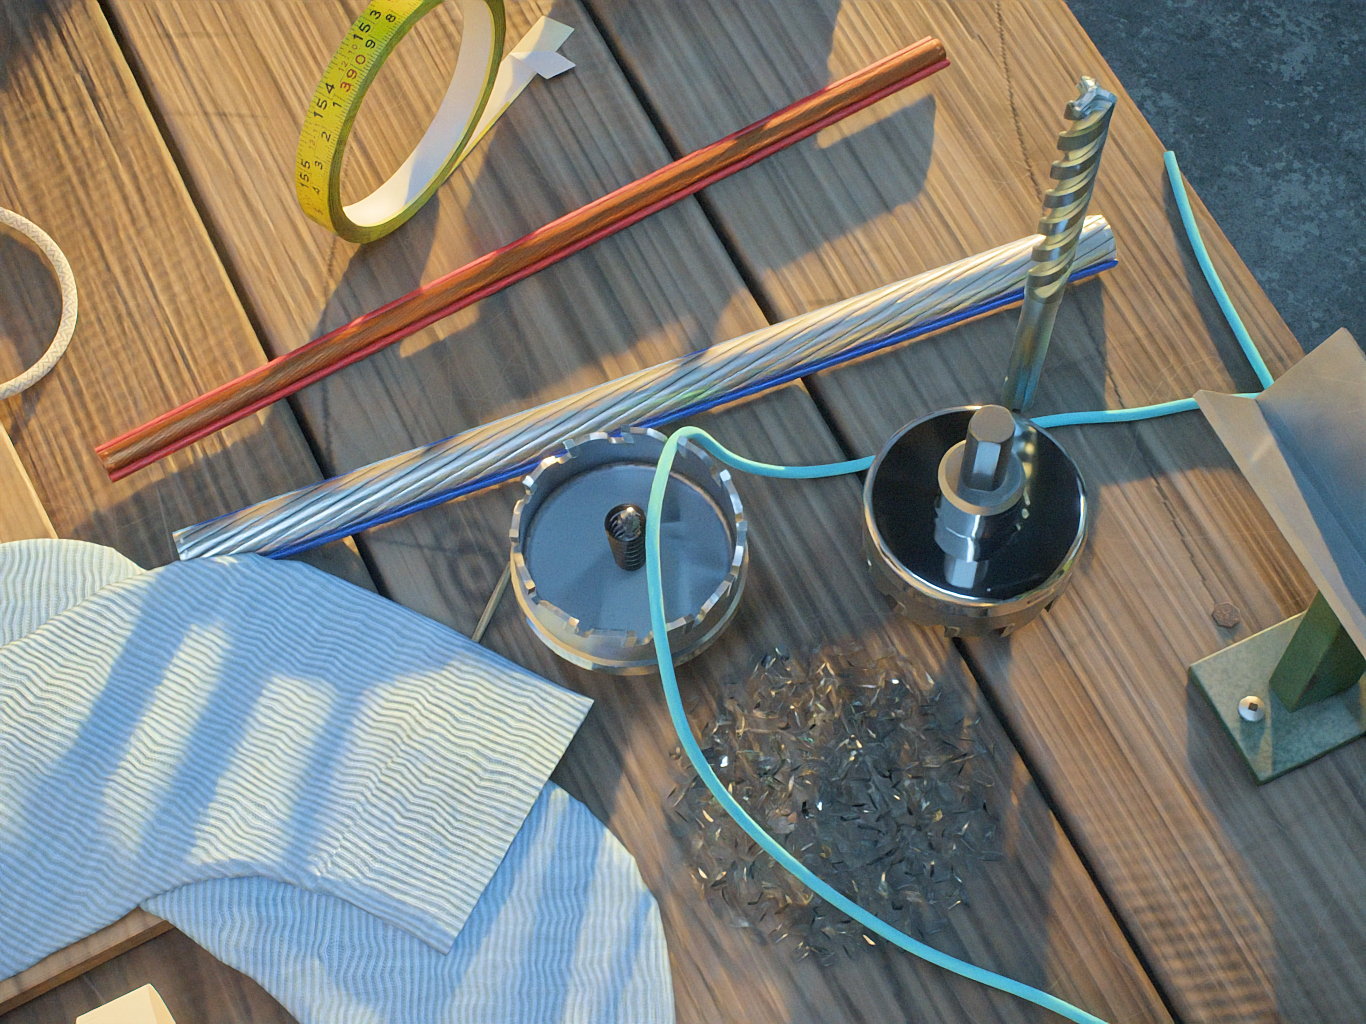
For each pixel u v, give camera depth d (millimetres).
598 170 808
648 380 754
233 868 684
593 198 803
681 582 684
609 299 786
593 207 794
